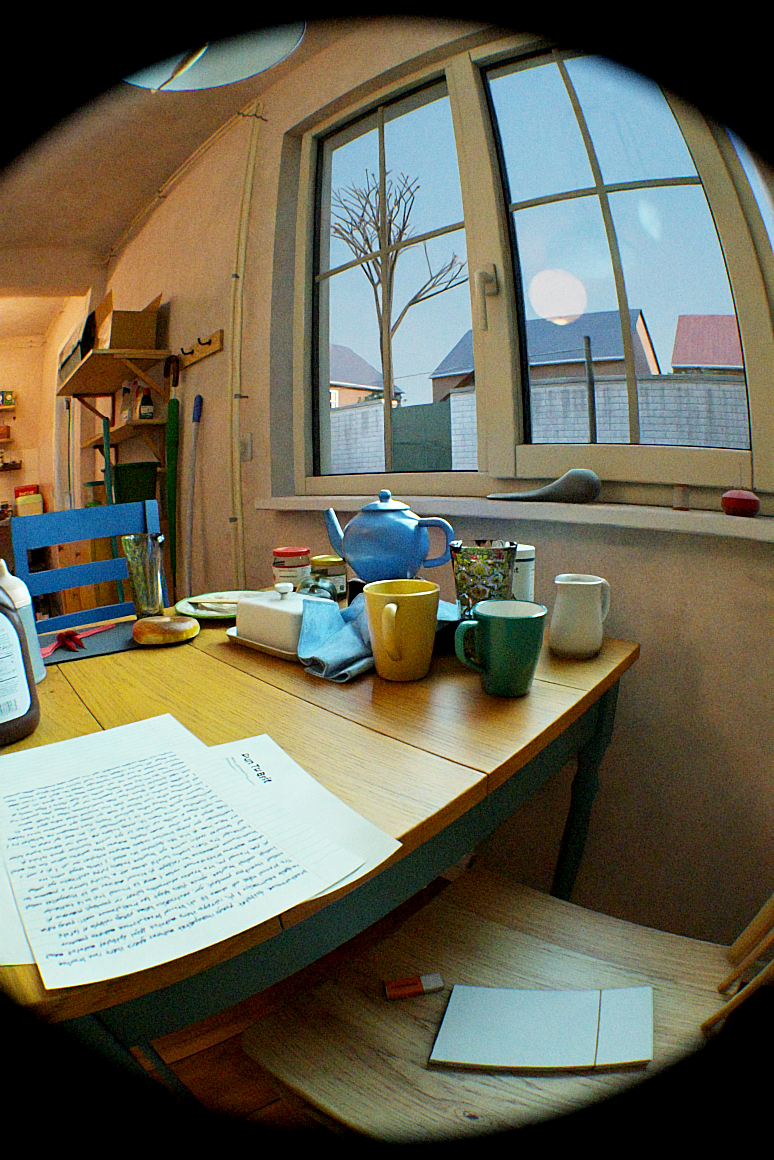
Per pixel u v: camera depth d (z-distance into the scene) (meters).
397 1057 0.325
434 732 0.455
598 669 0.582
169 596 1.932
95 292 2.411
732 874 0.658
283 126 1.171
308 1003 0.400
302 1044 0.339
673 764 0.751
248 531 1.515
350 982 0.436
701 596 0.697
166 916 0.216
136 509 1.192
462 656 0.503
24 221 1.647
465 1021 0.360
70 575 1.067
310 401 1.363
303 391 1.343
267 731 0.458
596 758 0.666
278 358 1.358
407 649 0.561
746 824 0.647
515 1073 0.287
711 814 0.698
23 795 0.302
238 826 0.311
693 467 0.703
